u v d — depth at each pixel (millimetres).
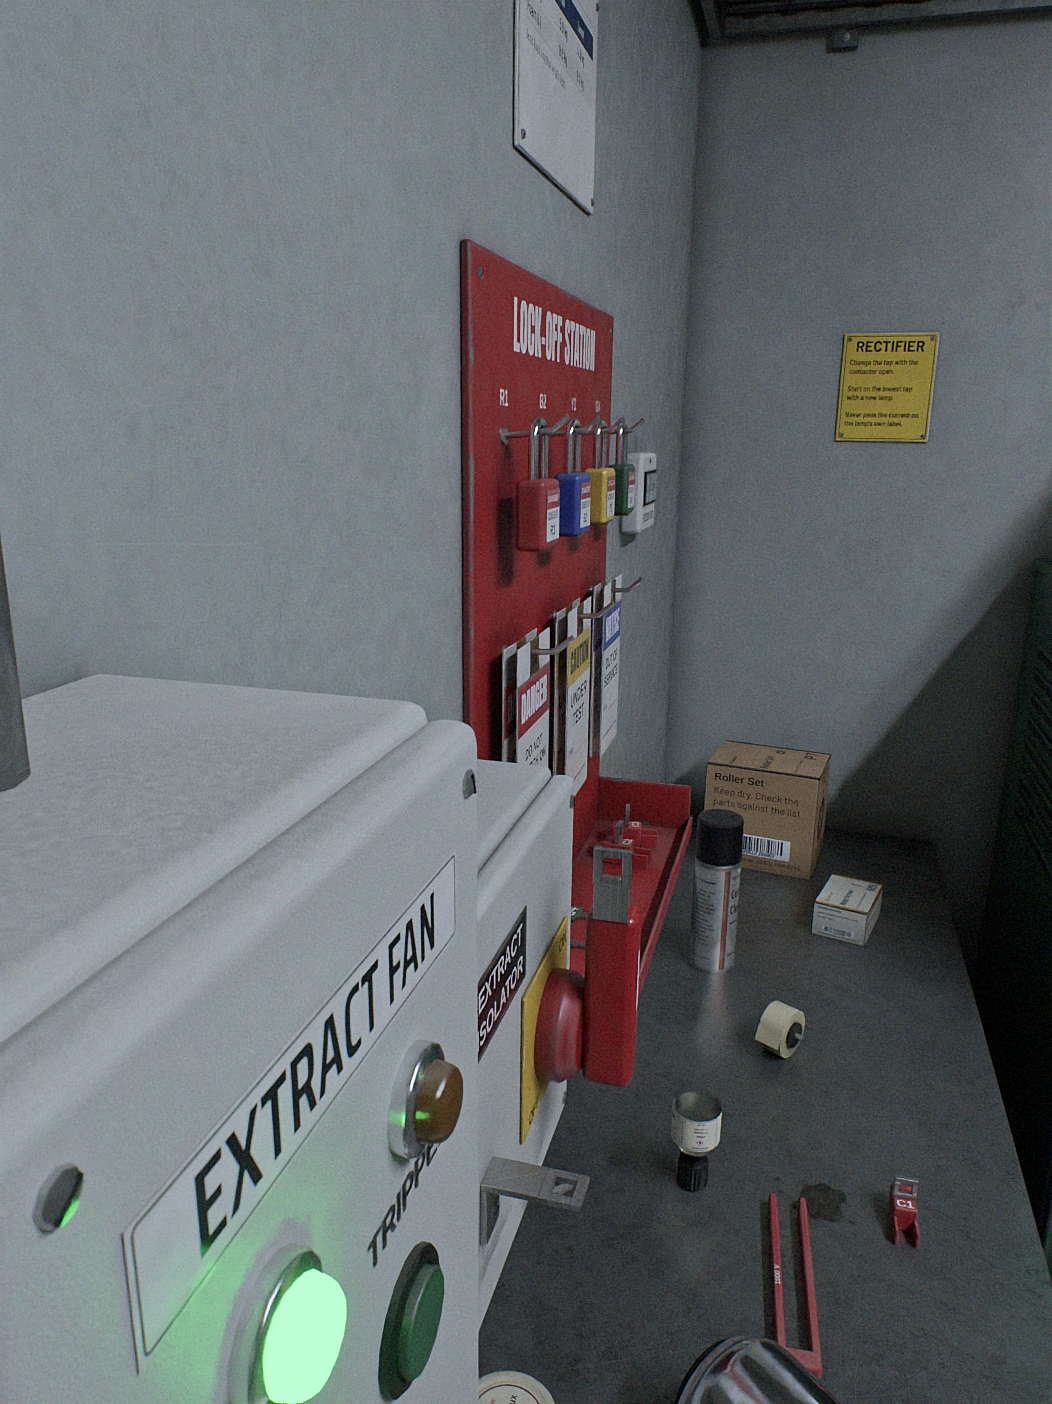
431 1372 250
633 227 961
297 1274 160
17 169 238
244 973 146
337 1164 184
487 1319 678
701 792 1559
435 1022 231
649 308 1083
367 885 186
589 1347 658
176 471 306
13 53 234
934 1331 673
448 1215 253
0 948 130
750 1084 924
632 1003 456
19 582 249
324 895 169
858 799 1495
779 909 1260
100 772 196
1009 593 1367
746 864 1372
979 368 1308
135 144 277
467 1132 263
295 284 365
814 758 1384
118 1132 120
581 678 776
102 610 279
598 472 751
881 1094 912
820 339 1351
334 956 175
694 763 1550
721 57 1298
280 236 353
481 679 599
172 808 178
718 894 1084
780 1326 662
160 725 226
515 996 422
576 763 784
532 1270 718
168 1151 131
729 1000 1059
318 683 409
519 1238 746
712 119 1319
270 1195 159
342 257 398
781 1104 897
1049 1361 652
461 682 582
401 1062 211
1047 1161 1038
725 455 1422
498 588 616
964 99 1238
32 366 247
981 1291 705
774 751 1412
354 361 416
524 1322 676
